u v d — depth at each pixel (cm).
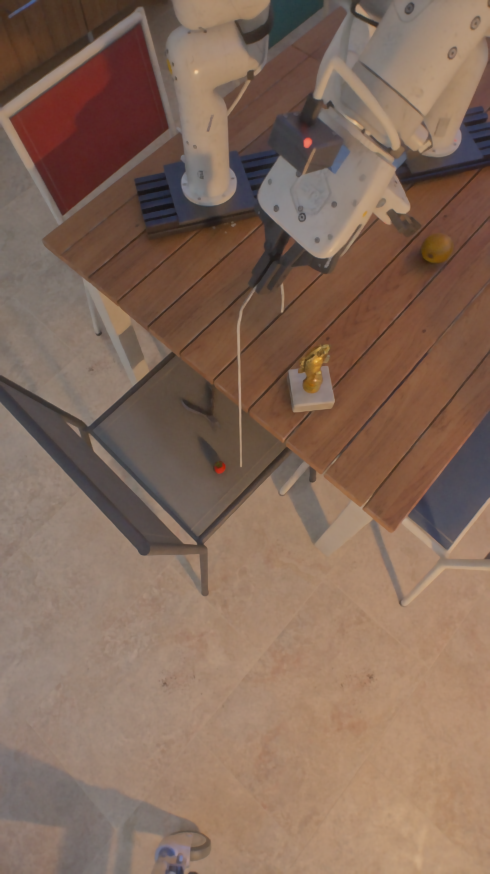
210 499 122.1
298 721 143.7
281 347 101.2
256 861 132.4
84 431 129.8
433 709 144.0
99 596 157.2
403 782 137.9
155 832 135.2
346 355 100.3
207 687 147.4
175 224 109.2
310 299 105.2
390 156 43.0
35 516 166.7
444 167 112.0
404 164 113.1
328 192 44.6
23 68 223.6
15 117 114.7
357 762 139.8
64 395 182.3
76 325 192.8
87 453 103.8
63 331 192.0
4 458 174.2
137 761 141.1
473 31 37.0
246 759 140.7
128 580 158.8
